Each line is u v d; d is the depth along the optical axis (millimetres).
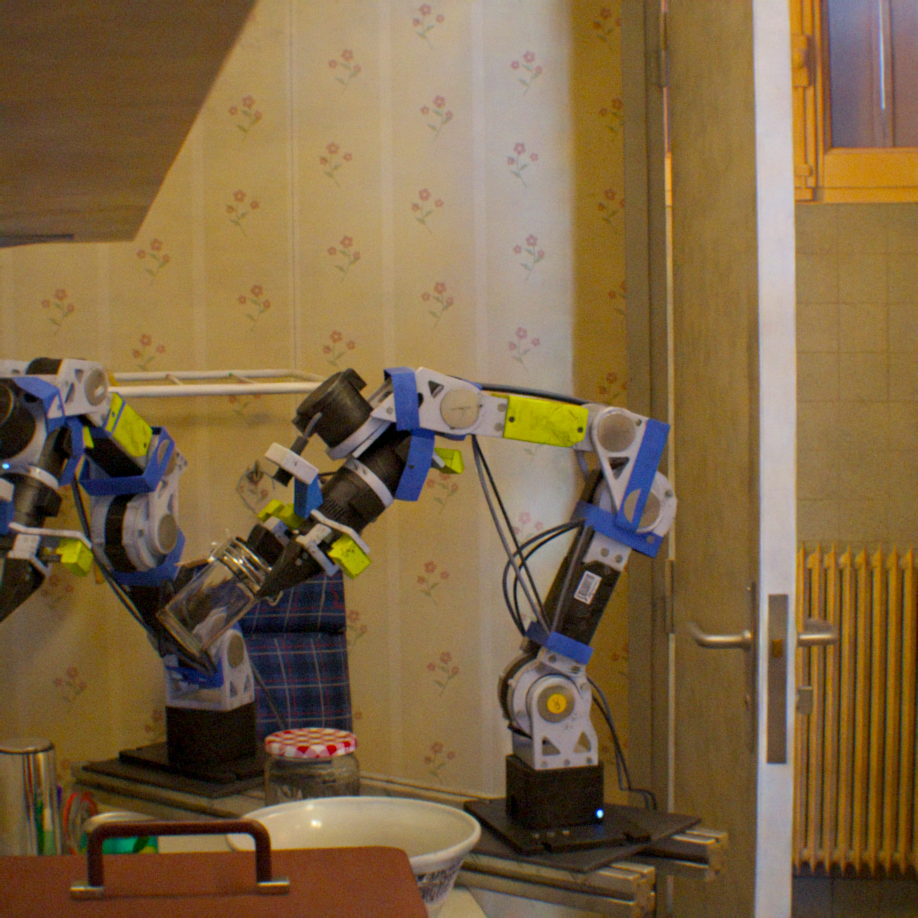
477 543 2698
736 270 2147
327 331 2641
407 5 2633
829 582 4109
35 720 2599
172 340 2603
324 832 1528
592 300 2707
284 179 2617
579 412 1731
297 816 1527
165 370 2603
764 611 2026
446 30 2645
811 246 4160
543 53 2672
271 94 2606
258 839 1231
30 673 2594
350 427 1687
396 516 2675
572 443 1731
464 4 2647
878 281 4127
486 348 2683
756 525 2043
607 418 1730
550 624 1731
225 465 2627
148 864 1295
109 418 1810
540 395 1804
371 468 1695
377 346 2655
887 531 4159
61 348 2575
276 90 2607
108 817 1579
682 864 1753
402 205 2649
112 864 1294
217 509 2628
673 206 2684
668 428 1745
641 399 2721
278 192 2616
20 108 446
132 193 767
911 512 4142
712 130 2299
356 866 1290
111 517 1882
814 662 4127
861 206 4125
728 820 2245
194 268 2602
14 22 315
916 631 4080
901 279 4114
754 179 2012
